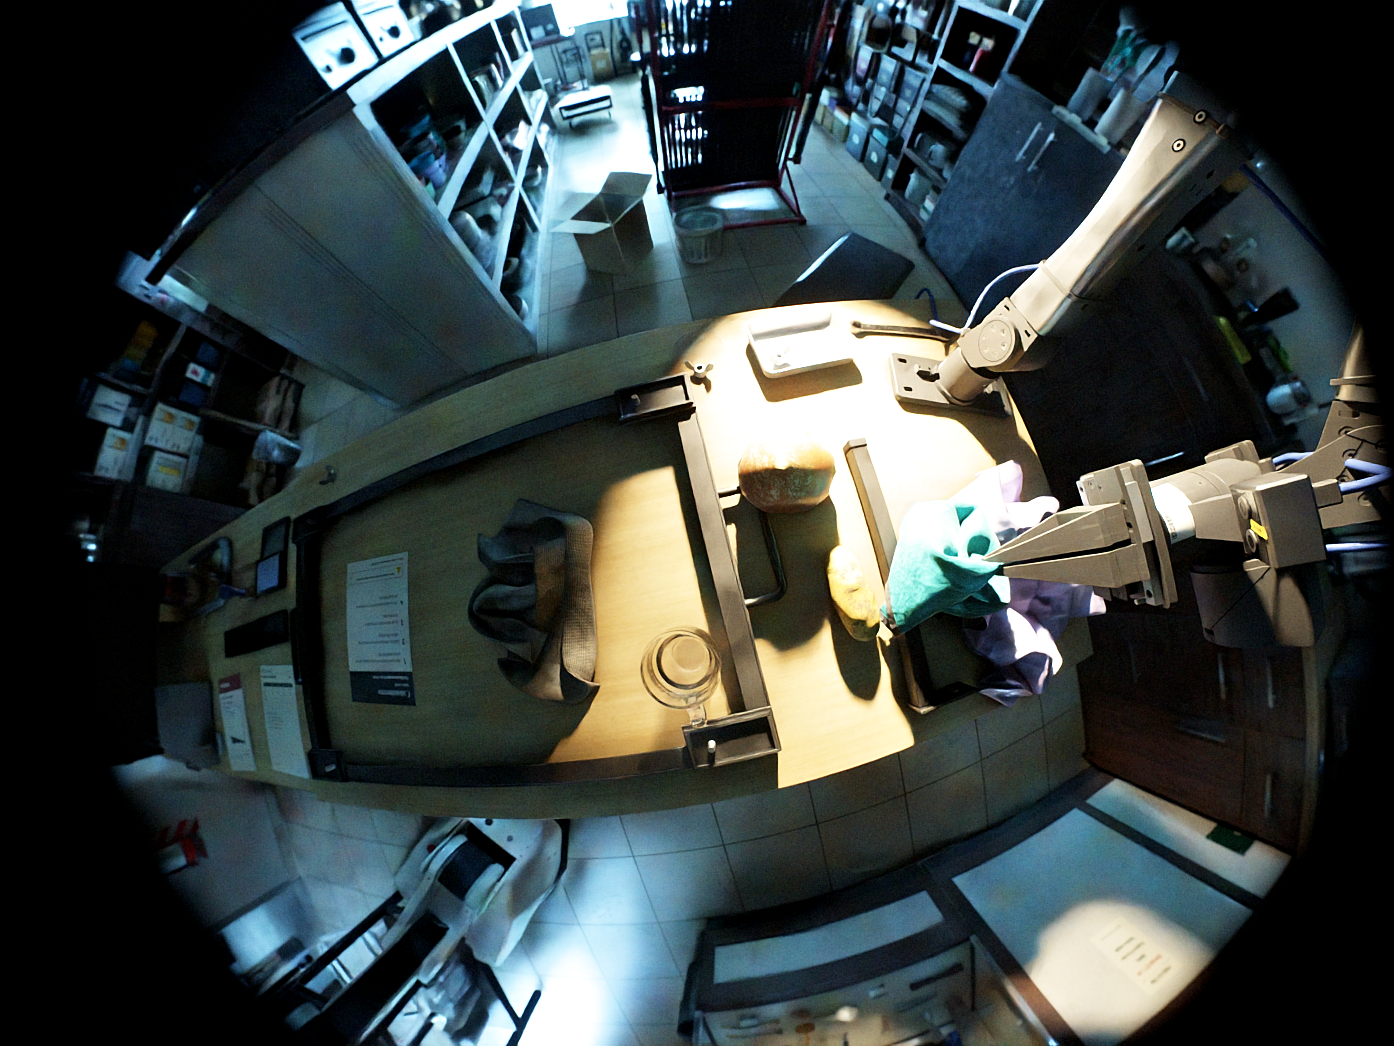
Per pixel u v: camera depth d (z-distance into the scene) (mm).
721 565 299
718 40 698
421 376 1242
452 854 628
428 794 271
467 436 357
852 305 389
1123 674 826
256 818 754
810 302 1419
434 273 826
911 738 288
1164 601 119
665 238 1557
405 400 1333
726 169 1446
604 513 335
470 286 940
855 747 288
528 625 290
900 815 1002
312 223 464
